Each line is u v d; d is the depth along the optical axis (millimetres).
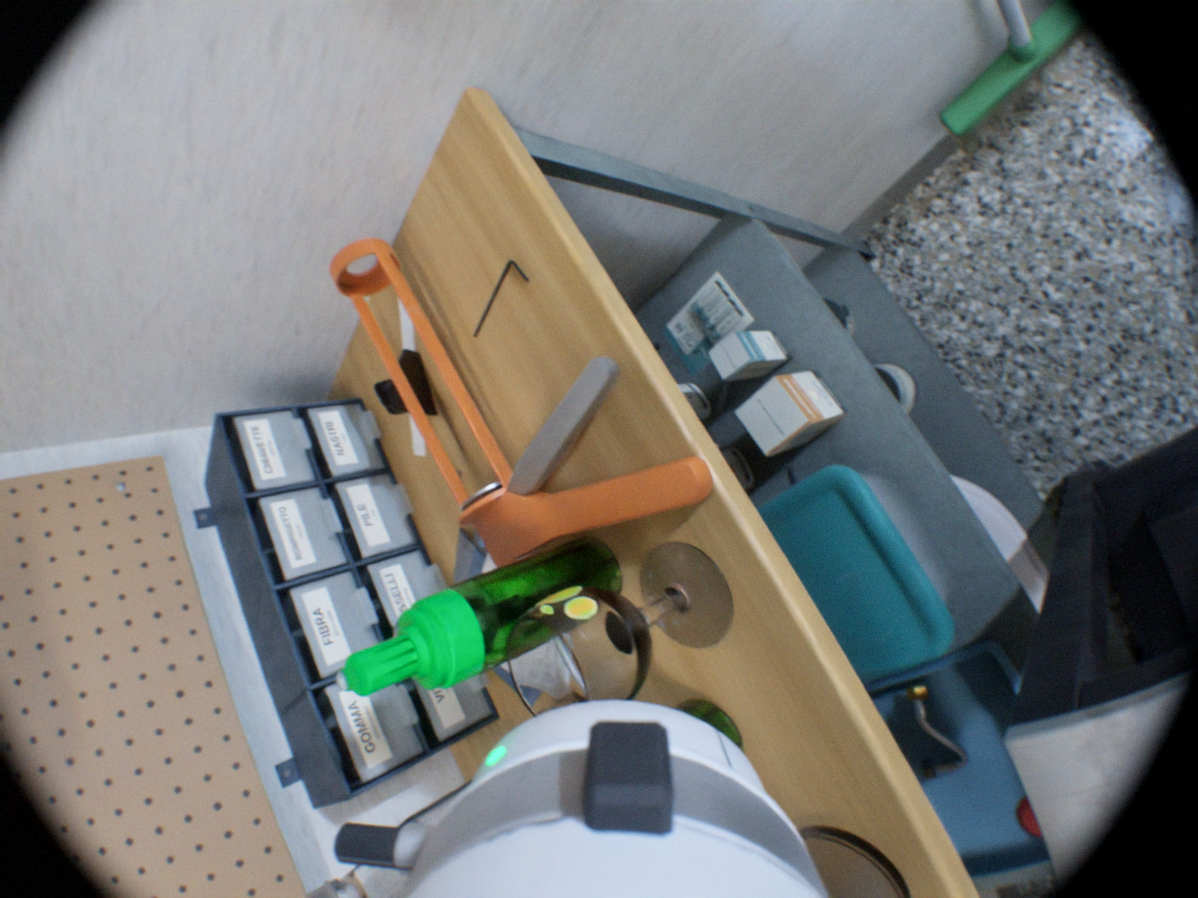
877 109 713
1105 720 243
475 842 78
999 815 574
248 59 326
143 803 400
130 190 355
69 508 481
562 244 363
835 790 280
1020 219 872
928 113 780
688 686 341
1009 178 872
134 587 482
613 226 677
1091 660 325
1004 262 901
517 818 79
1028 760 271
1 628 398
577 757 93
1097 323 816
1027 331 893
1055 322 860
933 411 909
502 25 392
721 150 645
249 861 420
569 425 343
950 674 605
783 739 299
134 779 405
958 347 975
